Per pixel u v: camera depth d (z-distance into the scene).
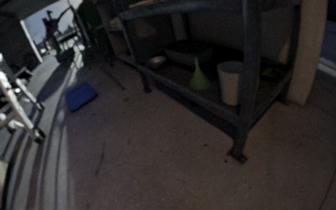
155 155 0.640
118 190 0.545
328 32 1.299
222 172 0.505
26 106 1.638
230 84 0.609
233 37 0.784
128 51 1.434
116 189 0.550
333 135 0.418
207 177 0.507
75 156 0.738
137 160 0.641
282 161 0.452
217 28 0.842
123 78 1.325
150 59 0.936
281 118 0.595
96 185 0.579
